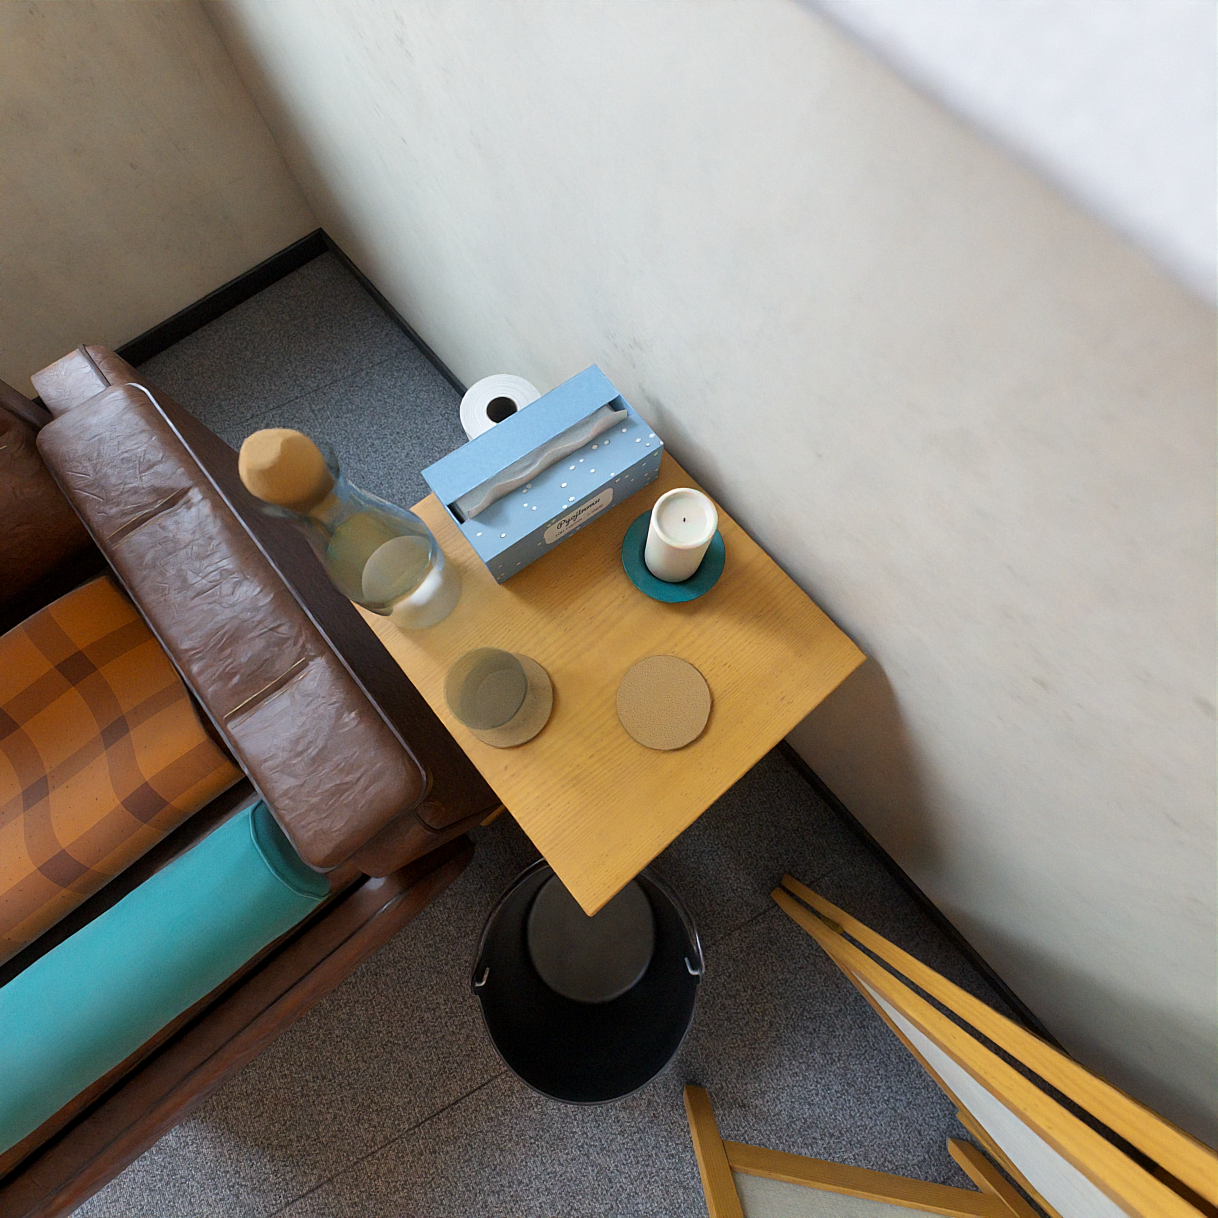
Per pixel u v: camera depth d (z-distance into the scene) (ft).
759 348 1.398
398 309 4.333
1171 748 1.190
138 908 1.846
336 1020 3.297
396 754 1.771
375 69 2.058
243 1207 3.065
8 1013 1.749
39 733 2.155
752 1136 3.150
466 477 1.792
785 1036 3.276
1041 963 2.566
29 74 3.035
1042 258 0.806
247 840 1.894
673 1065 3.239
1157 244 0.351
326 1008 3.313
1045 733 1.487
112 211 3.687
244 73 3.468
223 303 4.539
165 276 4.163
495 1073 3.228
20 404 2.180
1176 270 0.352
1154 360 0.780
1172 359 0.763
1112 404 0.857
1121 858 1.577
